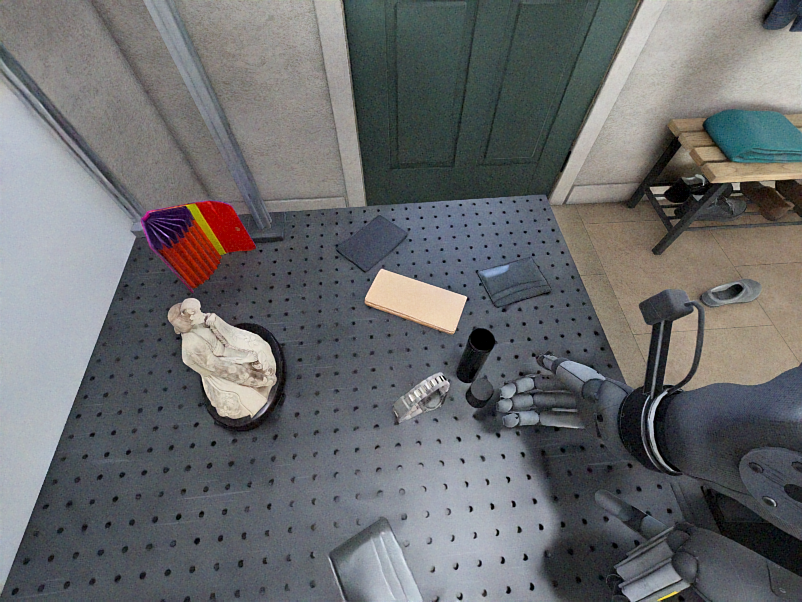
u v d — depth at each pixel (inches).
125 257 22.67
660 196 64.08
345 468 16.70
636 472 16.72
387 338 20.16
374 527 15.39
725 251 64.82
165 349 19.70
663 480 16.56
